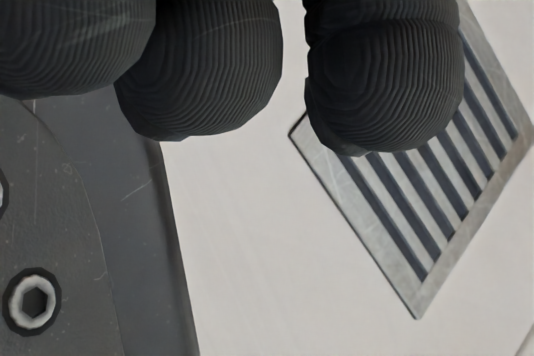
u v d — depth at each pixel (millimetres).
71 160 165
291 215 545
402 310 598
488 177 629
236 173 522
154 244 175
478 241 632
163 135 113
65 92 96
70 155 165
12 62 93
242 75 106
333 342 568
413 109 112
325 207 558
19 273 160
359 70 112
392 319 593
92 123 167
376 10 112
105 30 92
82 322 167
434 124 114
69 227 165
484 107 620
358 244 574
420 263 598
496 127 628
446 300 619
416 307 597
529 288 664
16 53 92
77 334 167
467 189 616
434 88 112
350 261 571
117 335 171
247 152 525
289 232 545
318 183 554
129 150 171
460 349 629
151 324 176
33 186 161
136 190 173
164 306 177
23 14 91
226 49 105
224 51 105
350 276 572
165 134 113
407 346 602
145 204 174
